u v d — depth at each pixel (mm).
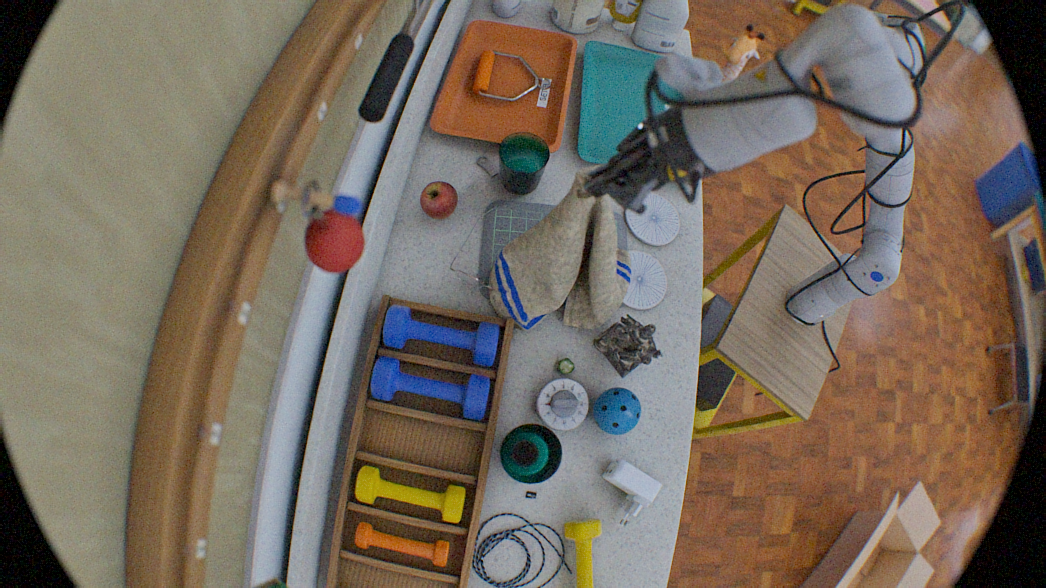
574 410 681
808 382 903
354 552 589
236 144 330
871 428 1570
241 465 429
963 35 3070
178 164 272
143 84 209
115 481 220
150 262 260
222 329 310
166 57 222
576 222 589
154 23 197
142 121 220
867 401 1611
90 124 172
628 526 653
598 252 622
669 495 673
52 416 162
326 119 521
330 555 573
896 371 1668
